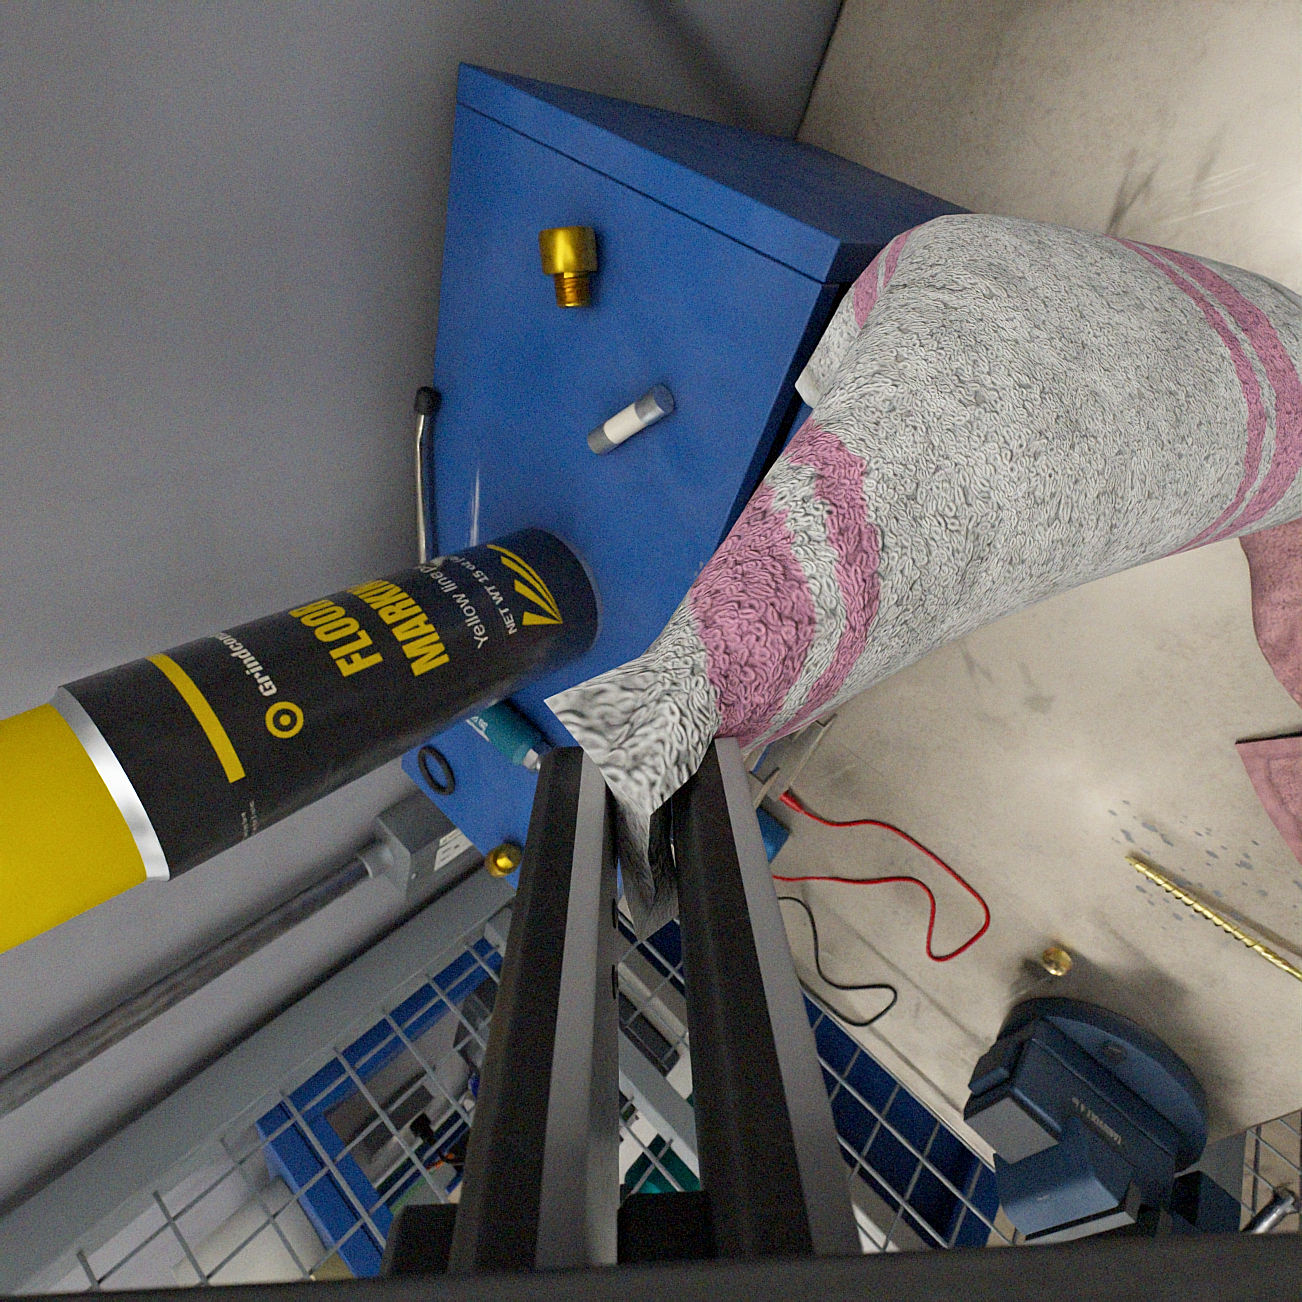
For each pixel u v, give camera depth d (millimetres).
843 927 679
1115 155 357
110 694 202
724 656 91
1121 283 155
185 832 205
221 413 291
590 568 318
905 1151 941
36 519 264
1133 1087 521
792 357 223
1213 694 417
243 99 234
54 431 252
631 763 84
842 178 334
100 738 193
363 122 265
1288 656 374
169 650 225
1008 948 571
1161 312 154
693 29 348
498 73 266
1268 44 313
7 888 178
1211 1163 778
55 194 215
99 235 228
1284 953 444
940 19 381
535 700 385
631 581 305
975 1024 621
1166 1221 443
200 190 241
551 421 299
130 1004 465
